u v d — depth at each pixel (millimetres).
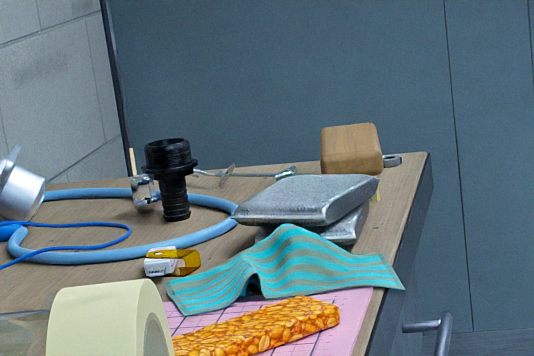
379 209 1185
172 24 2489
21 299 1027
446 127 2501
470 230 2555
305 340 853
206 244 1130
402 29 2454
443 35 2451
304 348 838
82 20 2353
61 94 2222
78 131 2291
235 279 966
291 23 2469
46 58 2165
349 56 2477
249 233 1151
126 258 1103
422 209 1275
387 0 2441
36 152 2093
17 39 2049
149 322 627
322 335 859
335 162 1195
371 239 1089
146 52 2508
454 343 2624
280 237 1012
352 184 1103
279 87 2506
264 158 2549
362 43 2468
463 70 2467
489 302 2594
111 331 573
